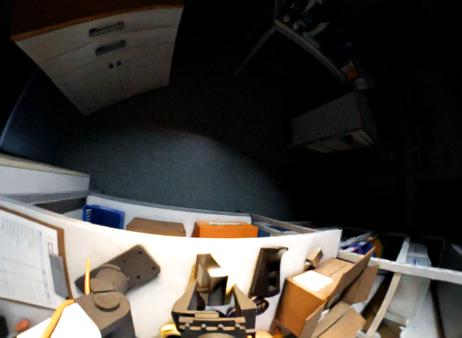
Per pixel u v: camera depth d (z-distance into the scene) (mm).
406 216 1880
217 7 1330
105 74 520
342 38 3194
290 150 1660
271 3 2088
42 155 477
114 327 65
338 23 2455
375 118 2369
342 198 2221
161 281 219
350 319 278
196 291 178
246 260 313
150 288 205
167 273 228
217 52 1297
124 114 876
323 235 461
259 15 1752
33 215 95
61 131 579
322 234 458
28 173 169
